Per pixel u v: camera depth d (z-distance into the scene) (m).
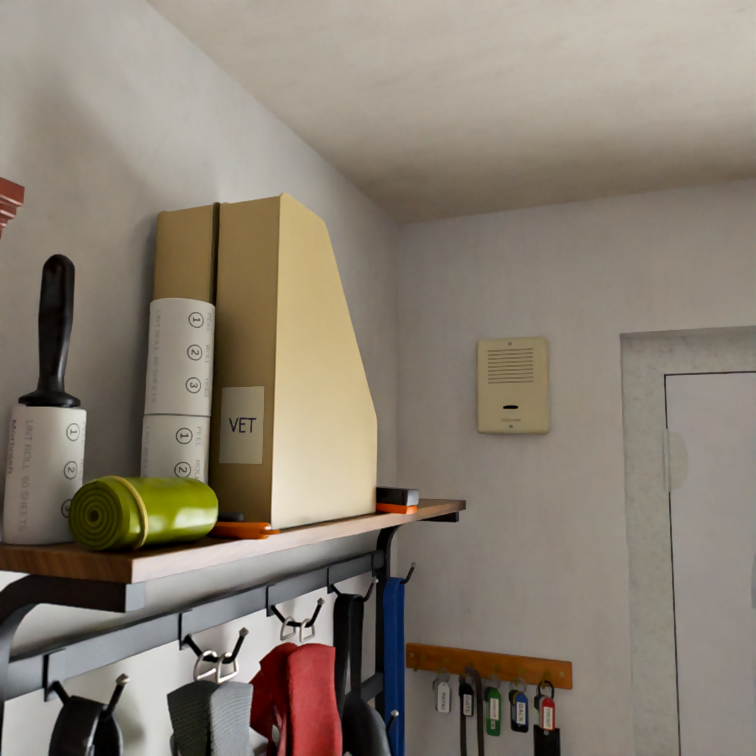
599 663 1.158
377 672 1.143
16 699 0.551
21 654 0.524
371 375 1.240
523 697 1.148
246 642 0.849
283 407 0.633
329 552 1.063
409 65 0.835
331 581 0.976
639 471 1.228
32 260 0.581
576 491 1.204
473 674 1.201
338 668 0.922
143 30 0.718
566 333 1.242
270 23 0.758
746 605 1.144
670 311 1.178
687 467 1.190
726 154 1.066
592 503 1.192
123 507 0.452
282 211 0.645
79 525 0.474
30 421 0.503
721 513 1.174
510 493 1.249
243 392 0.633
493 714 1.164
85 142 0.640
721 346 1.200
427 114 0.953
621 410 1.191
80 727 0.507
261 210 0.649
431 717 1.258
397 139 1.028
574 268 1.250
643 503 1.220
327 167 1.107
